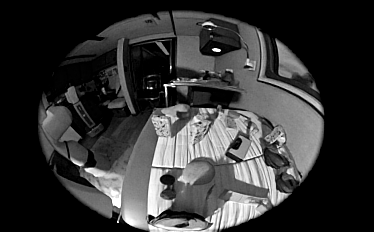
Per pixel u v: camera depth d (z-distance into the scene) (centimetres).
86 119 76.6
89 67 62.8
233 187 8.6
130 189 8.2
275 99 25.1
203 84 33.9
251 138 20.6
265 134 21.5
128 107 162.0
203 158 16.2
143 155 16.7
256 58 22.1
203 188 9.7
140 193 7.9
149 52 129.1
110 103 133.8
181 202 6.8
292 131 14.1
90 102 112.5
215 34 19.0
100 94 127.8
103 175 17.7
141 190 8.6
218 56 73.9
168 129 18.2
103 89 124.6
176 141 20.7
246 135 22.0
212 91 72.5
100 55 52.5
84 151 14.0
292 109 13.9
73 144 9.9
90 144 84.4
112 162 26.0
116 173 21.4
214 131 24.1
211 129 24.9
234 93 70.3
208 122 15.3
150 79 143.7
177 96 148.8
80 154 11.2
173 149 18.5
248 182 8.5
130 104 143.6
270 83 23.1
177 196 8.1
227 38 20.4
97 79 124.7
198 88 70.9
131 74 109.4
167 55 208.8
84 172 13.0
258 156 14.3
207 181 10.5
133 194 7.2
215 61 89.2
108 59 73.3
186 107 26.0
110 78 136.0
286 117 18.8
